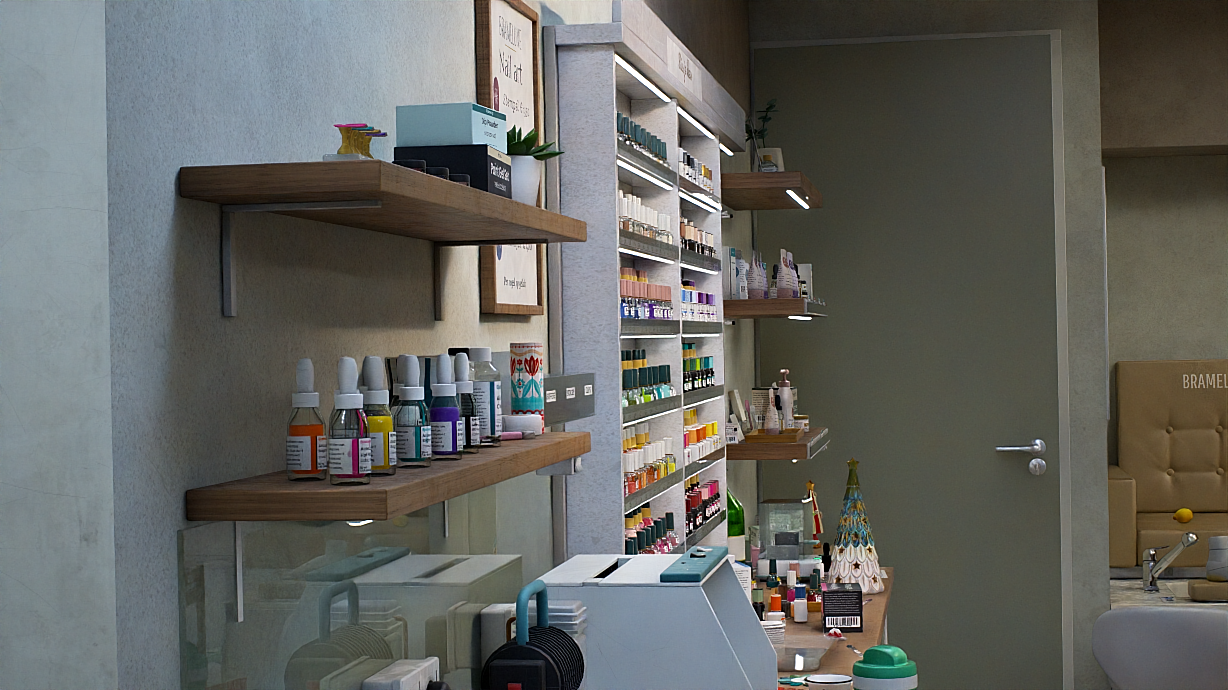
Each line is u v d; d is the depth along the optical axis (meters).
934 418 6.206
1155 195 7.425
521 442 2.233
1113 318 7.451
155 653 1.527
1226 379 7.275
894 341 6.234
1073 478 6.192
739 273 5.153
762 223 6.326
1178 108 6.968
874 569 4.376
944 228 6.198
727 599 2.953
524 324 2.897
